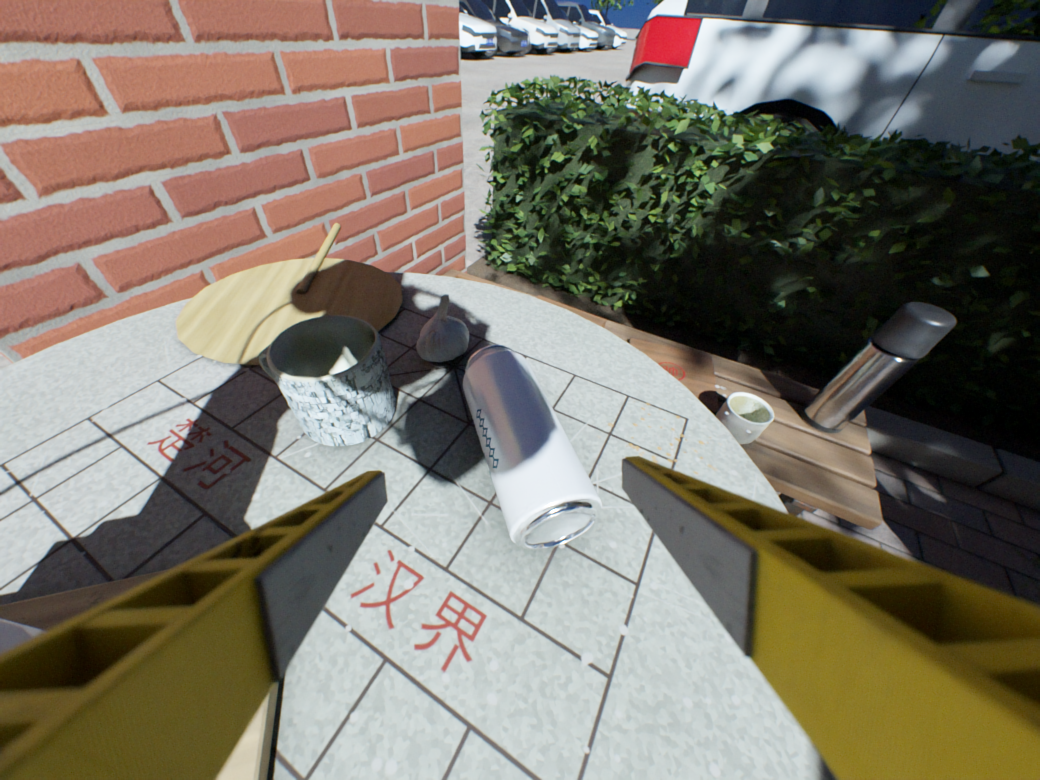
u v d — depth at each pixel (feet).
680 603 0.808
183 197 1.761
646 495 0.271
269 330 1.404
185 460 1.010
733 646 0.755
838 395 2.272
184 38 1.557
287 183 2.147
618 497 0.981
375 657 0.719
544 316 1.570
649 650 0.744
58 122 1.361
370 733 0.643
